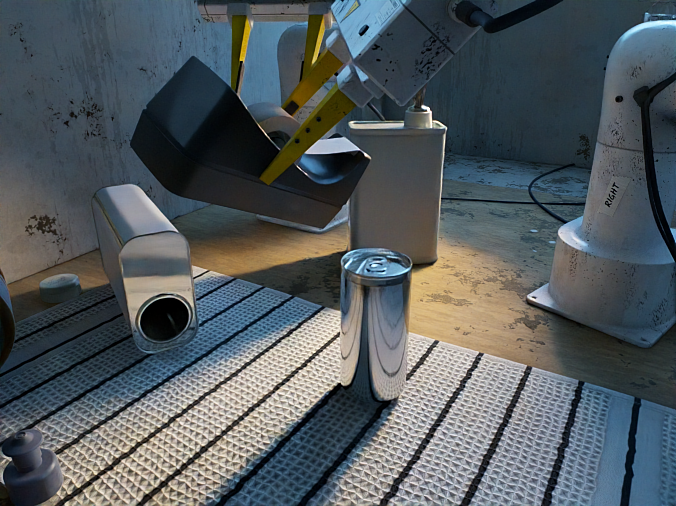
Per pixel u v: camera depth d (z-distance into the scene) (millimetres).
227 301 556
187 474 336
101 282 606
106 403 401
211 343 481
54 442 361
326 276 621
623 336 487
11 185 579
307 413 392
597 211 500
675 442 360
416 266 647
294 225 771
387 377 388
